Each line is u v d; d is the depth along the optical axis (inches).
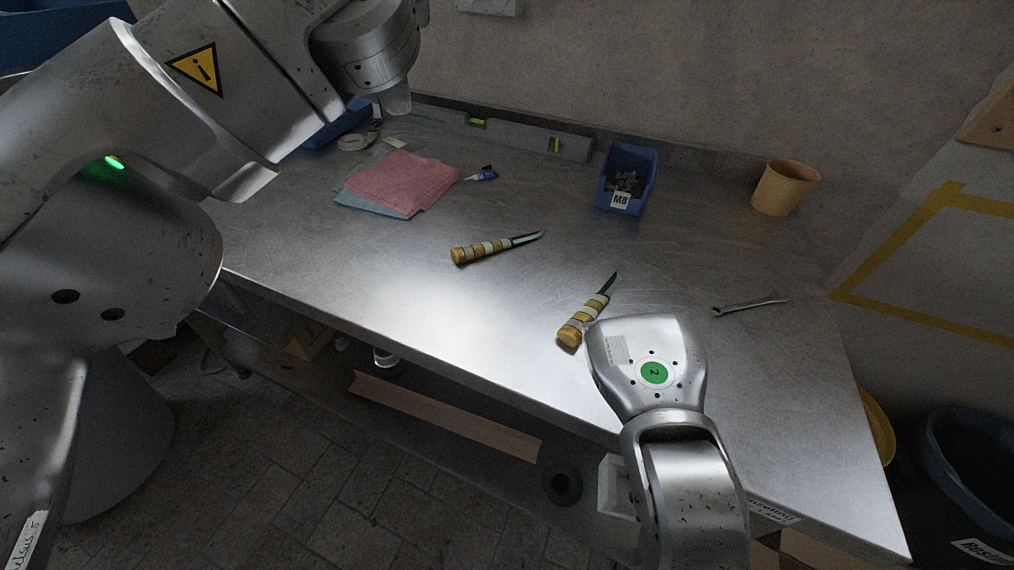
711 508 7.14
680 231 26.52
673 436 9.62
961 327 33.54
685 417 8.41
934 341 35.37
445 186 29.71
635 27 29.25
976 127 24.59
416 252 23.97
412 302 20.84
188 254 5.57
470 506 41.88
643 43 29.70
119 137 4.28
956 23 22.55
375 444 46.48
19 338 4.48
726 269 23.70
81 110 4.16
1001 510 36.75
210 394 50.60
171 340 56.73
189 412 48.70
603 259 24.04
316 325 45.22
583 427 16.43
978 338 33.55
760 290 22.40
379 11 5.13
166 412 45.56
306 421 48.32
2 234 3.91
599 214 27.77
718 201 29.63
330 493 42.39
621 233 26.14
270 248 23.82
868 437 16.02
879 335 37.24
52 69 4.32
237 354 46.53
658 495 7.47
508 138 35.38
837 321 38.13
